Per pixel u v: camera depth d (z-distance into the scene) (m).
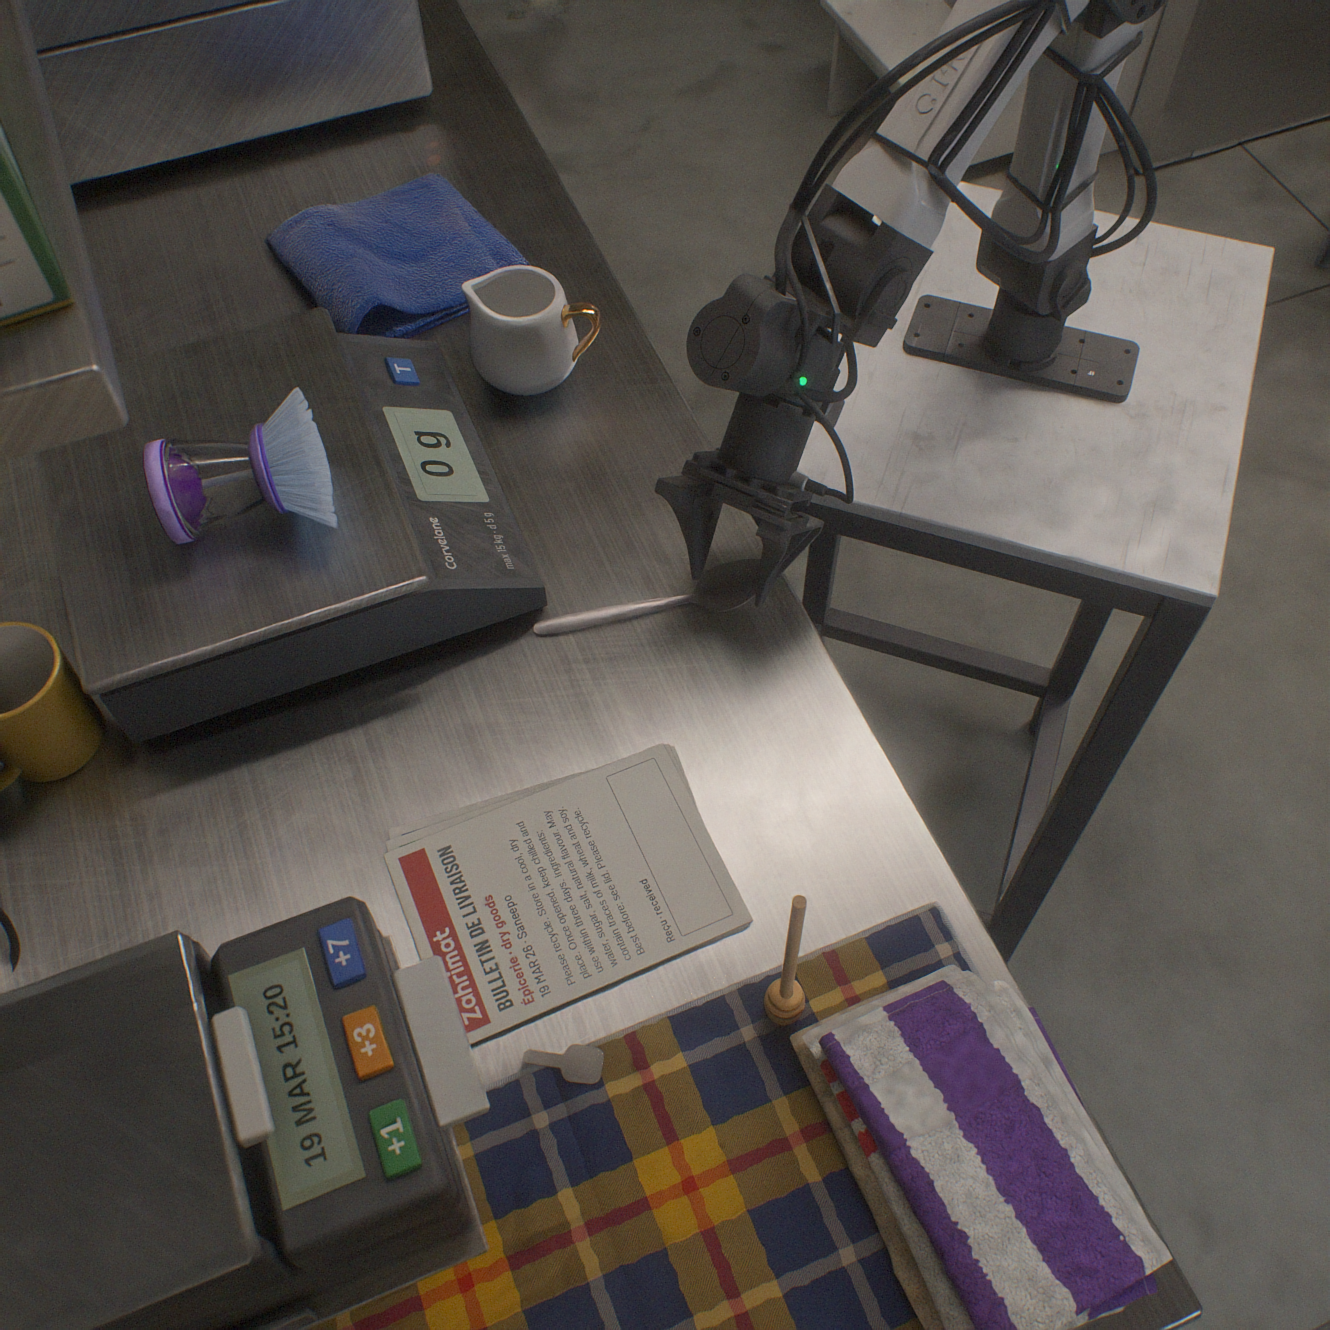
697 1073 0.828
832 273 0.876
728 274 2.547
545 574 1.042
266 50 1.249
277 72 1.270
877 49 2.515
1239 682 2.034
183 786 0.944
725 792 0.936
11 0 0.565
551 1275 0.767
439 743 0.960
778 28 2.986
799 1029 0.842
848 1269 0.766
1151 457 1.116
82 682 0.879
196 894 0.899
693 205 2.659
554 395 1.146
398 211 1.261
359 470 0.971
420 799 0.936
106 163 1.276
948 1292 0.725
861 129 0.818
